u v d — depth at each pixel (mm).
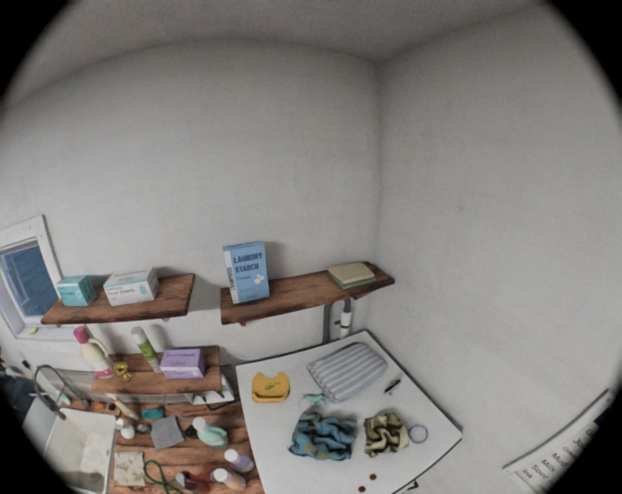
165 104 462
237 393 952
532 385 252
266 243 756
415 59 485
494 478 216
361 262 949
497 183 379
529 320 305
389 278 801
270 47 509
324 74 612
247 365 811
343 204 821
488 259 437
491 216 415
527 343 300
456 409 492
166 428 639
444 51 373
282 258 799
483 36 237
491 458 274
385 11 313
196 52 427
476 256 476
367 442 460
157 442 542
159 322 680
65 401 438
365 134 754
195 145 554
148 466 403
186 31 339
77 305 387
